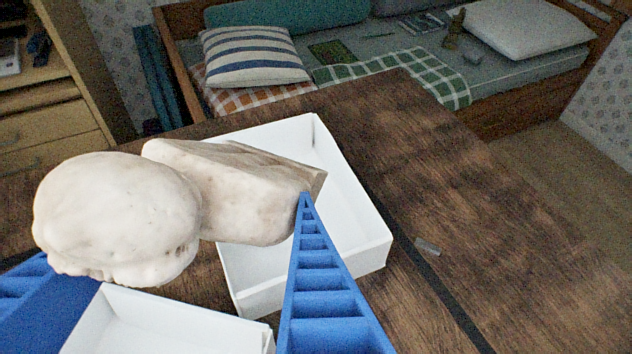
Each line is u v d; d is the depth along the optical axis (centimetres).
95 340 54.3
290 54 130.9
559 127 216.8
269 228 15.0
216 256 66.5
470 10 183.3
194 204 11.0
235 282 63.0
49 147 116.7
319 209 73.8
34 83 109.1
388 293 63.2
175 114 130.3
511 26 170.3
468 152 86.6
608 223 172.2
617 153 197.1
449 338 58.6
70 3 127.1
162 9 156.6
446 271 66.3
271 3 161.9
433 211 75.0
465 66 168.1
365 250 57.3
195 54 165.7
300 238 13.1
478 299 63.1
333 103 96.5
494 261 68.0
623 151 194.5
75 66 103.5
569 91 201.5
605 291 64.8
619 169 196.0
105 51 162.4
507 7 183.0
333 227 71.1
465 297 63.2
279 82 128.7
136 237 9.2
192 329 52.8
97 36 156.6
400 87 102.3
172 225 10.0
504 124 194.4
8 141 106.2
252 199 14.3
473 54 165.9
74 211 8.6
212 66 122.7
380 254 61.2
